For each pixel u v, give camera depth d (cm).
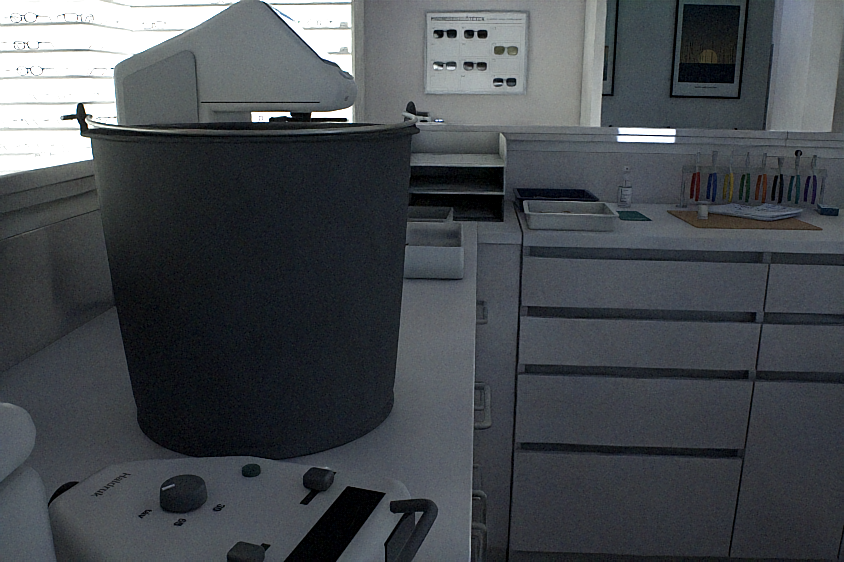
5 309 79.8
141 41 392.8
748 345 165.9
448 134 206.7
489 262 166.7
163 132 52.2
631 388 170.5
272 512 43.1
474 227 169.3
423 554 48.8
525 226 171.3
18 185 78.7
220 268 55.4
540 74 398.6
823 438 170.3
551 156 209.4
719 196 208.7
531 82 400.0
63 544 41.1
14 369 80.3
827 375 171.0
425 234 143.3
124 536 40.4
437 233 143.1
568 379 171.0
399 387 76.9
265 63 82.3
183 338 57.8
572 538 181.4
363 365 63.3
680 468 174.7
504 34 393.4
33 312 85.2
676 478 175.4
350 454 62.5
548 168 210.3
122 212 57.0
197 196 53.8
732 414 170.3
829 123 356.0
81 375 78.9
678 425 172.0
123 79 82.7
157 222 55.3
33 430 32.3
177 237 55.1
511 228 168.5
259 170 53.6
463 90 402.2
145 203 55.2
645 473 175.6
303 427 61.2
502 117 405.7
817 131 204.5
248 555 37.2
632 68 517.0
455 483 58.0
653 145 206.5
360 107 394.9
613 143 207.2
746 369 167.4
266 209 54.5
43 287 87.1
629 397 171.1
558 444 180.1
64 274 91.7
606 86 520.2
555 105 402.1
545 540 182.0
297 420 60.7
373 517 42.9
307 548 39.6
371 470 59.9
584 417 173.1
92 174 94.5
